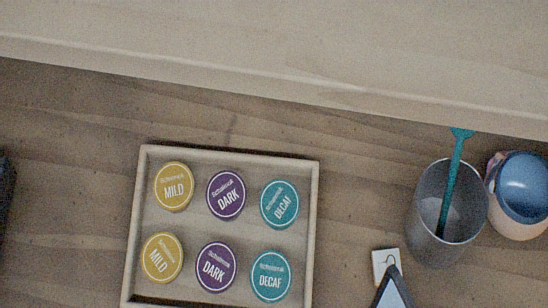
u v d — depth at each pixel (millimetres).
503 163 779
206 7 355
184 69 352
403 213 827
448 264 792
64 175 844
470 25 351
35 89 874
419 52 347
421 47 348
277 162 814
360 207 830
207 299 794
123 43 349
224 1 355
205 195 795
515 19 351
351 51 347
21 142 855
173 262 775
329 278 807
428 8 353
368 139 853
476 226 762
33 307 801
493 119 345
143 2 356
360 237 820
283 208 790
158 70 357
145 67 357
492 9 353
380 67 345
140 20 353
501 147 849
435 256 765
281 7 354
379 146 850
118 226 826
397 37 349
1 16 354
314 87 347
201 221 818
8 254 818
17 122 863
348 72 344
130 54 349
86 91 873
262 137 855
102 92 872
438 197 828
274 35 350
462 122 352
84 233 824
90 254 817
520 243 816
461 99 340
